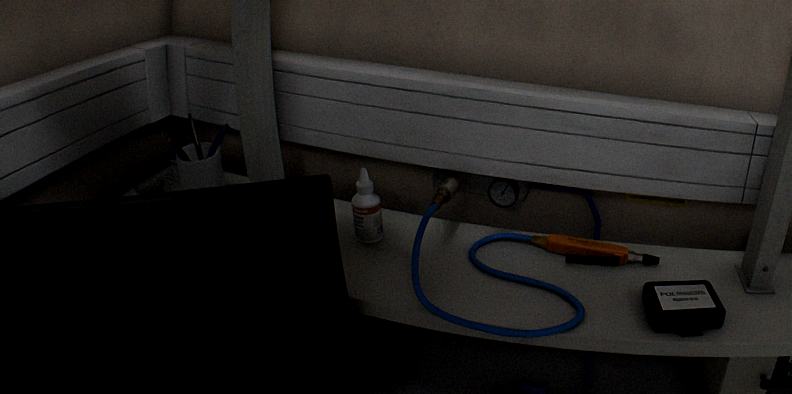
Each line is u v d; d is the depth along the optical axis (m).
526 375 0.636
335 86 0.514
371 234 0.511
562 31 0.604
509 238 0.599
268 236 0.313
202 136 0.537
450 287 0.482
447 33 0.580
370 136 0.536
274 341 0.320
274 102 0.482
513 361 0.657
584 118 0.575
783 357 0.703
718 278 0.616
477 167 0.568
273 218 0.315
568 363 0.682
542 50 0.606
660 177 0.607
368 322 0.539
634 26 0.617
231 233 0.283
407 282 0.468
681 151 0.603
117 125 0.333
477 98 0.548
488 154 0.567
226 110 0.487
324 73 0.507
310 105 0.512
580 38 0.610
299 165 0.582
